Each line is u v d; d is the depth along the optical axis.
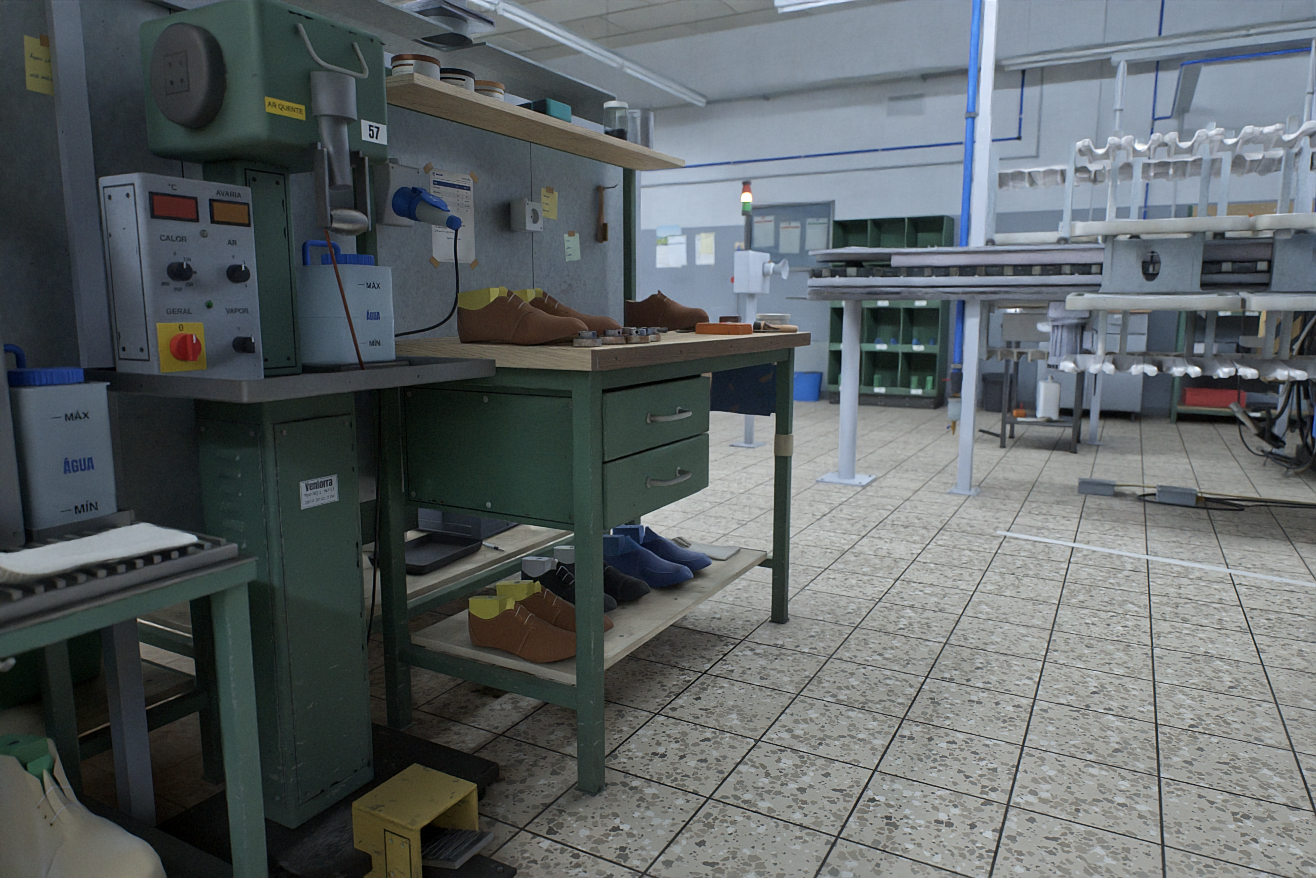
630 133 2.412
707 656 2.286
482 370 1.484
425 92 1.659
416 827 1.309
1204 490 4.344
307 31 1.244
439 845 1.374
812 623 2.524
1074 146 3.947
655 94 9.077
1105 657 2.282
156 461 1.460
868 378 8.084
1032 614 2.599
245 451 1.350
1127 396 6.836
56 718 1.276
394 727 1.886
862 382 7.932
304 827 1.437
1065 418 5.762
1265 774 1.713
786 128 8.448
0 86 1.222
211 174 1.366
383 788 1.413
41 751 1.135
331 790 1.490
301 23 1.234
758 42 8.470
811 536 3.473
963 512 3.878
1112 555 3.213
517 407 1.657
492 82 1.844
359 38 1.326
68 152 1.289
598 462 1.563
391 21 1.985
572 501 1.623
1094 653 2.308
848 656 2.287
